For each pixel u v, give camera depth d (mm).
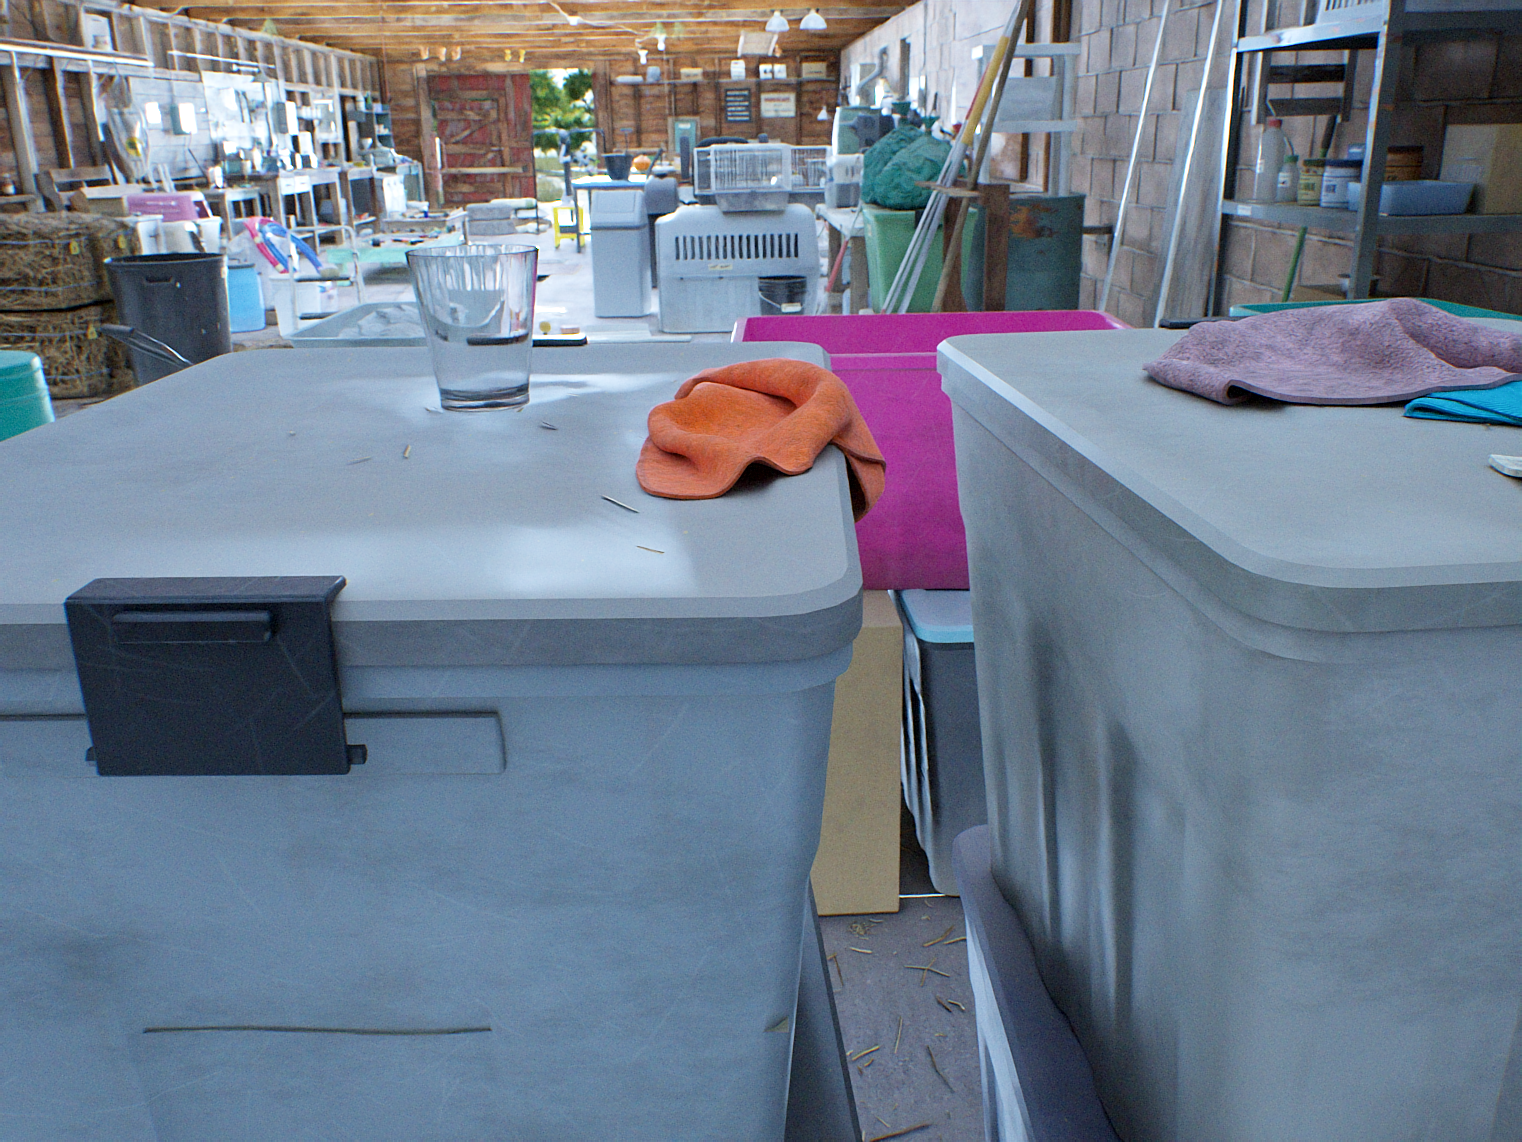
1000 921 1133
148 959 607
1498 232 3365
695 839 563
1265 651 549
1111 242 6558
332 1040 624
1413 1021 640
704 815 558
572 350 1085
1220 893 640
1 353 4561
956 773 2156
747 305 8465
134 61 10682
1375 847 592
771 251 9018
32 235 6495
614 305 9258
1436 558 534
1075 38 7167
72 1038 619
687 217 8305
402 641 510
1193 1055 710
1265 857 602
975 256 5922
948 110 11037
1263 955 626
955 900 2249
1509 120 3305
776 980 606
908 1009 1975
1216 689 604
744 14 13973
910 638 2200
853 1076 1838
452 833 565
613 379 984
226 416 881
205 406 915
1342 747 569
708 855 566
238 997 615
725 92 20043
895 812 2152
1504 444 721
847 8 13993
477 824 563
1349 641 532
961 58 10119
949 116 10998
